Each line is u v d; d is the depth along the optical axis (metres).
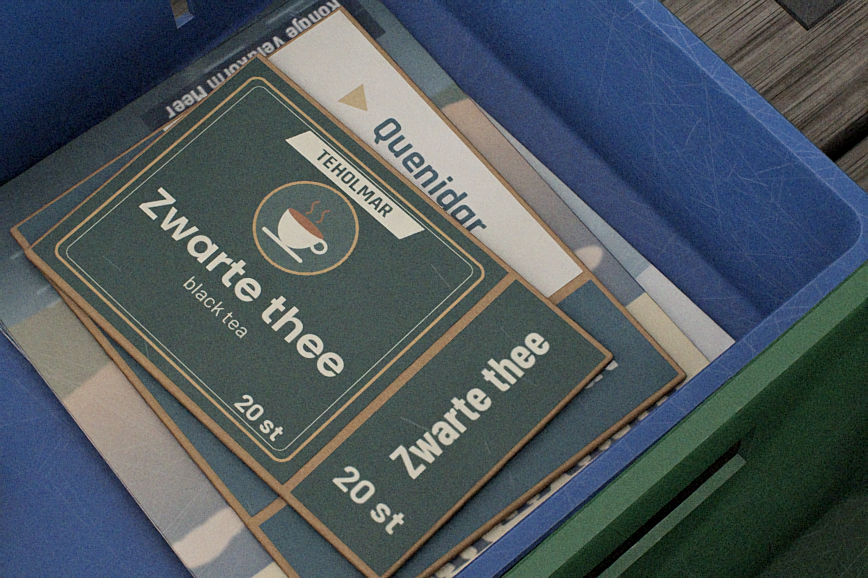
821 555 0.831
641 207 0.897
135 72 0.910
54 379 0.856
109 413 0.850
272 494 0.829
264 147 0.888
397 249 0.867
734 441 0.644
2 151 0.883
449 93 0.910
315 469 0.827
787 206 0.802
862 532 0.835
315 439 0.833
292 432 0.834
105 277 0.864
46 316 0.868
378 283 0.861
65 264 0.866
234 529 0.828
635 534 0.842
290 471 0.827
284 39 0.923
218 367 0.846
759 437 0.664
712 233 0.865
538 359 0.846
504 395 0.840
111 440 0.845
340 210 0.875
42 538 0.838
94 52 0.879
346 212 0.875
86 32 0.865
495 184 0.885
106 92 0.905
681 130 0.832
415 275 0.862
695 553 0.719
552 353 0.847
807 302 0.751
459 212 0.880
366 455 0.830
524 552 0.713
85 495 0.846
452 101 0.909
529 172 0.894
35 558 0.835
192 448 0.837
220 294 0.860
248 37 0.924
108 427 0.847
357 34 0.917
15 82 0.856
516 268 0.869
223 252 0.868
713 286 0.881
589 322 0.858
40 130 0.891
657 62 0.814
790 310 0.749
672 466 0.618
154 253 0.868
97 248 0.869
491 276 0.862
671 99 0.824
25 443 0.855
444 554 0.817
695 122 0.819
